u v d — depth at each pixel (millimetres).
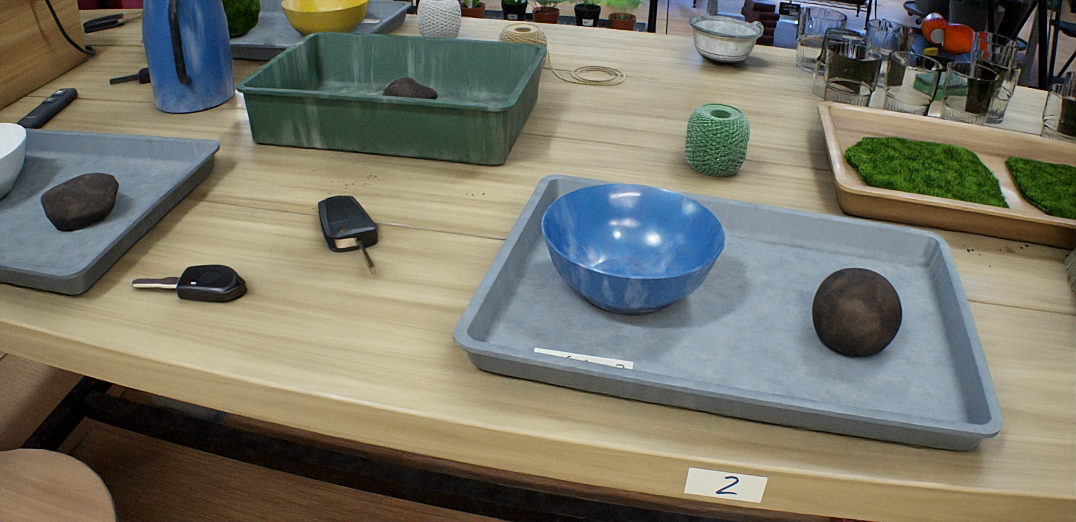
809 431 496
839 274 556
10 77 969
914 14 4400
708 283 635
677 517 1170
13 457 815
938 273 630
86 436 1458
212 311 589
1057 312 613
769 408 489
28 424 1461
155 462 1418
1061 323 597
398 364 546
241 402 540
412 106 785
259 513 1336
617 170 811
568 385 525
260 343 559
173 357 540
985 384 488
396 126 802
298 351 553
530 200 689
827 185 799
